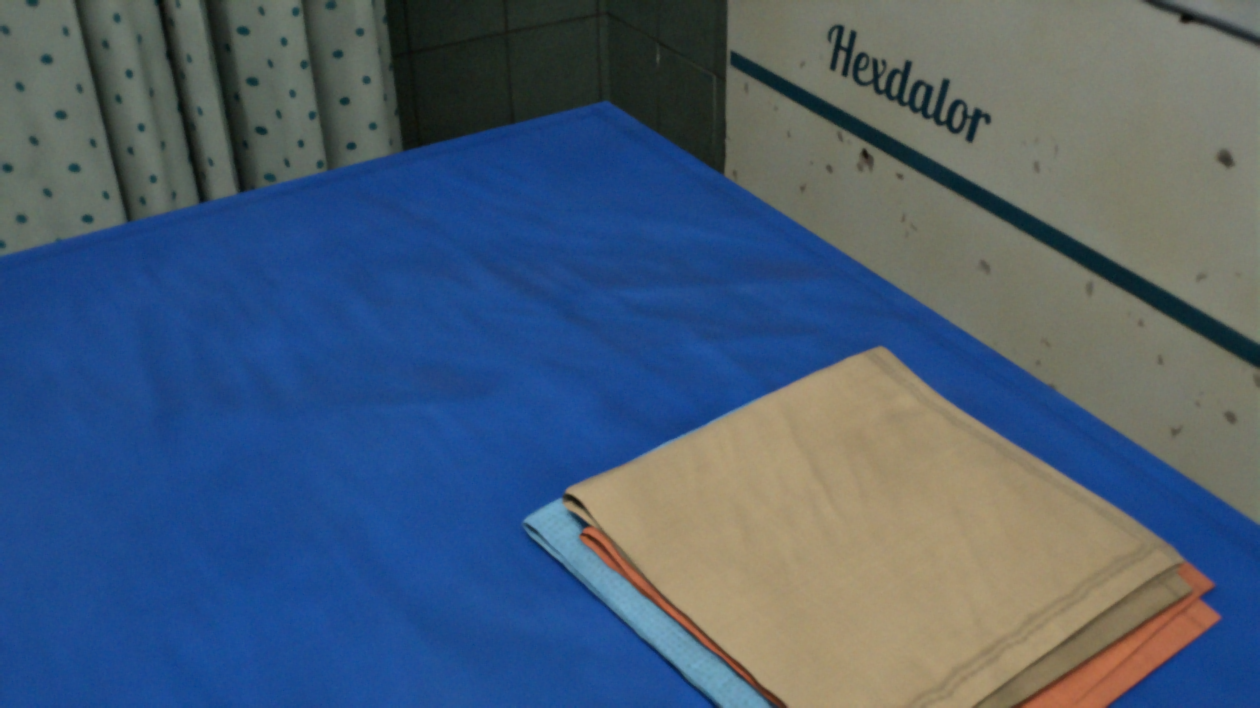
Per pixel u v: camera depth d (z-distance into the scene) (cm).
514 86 196.0
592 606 34.4
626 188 55.3
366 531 37.1
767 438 37.9
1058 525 34.8
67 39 76.1
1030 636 31.5
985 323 70.1
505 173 56.7
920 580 33.1
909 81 69.8
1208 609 33.5
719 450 37.3
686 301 47.4
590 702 31.6
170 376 43.9
